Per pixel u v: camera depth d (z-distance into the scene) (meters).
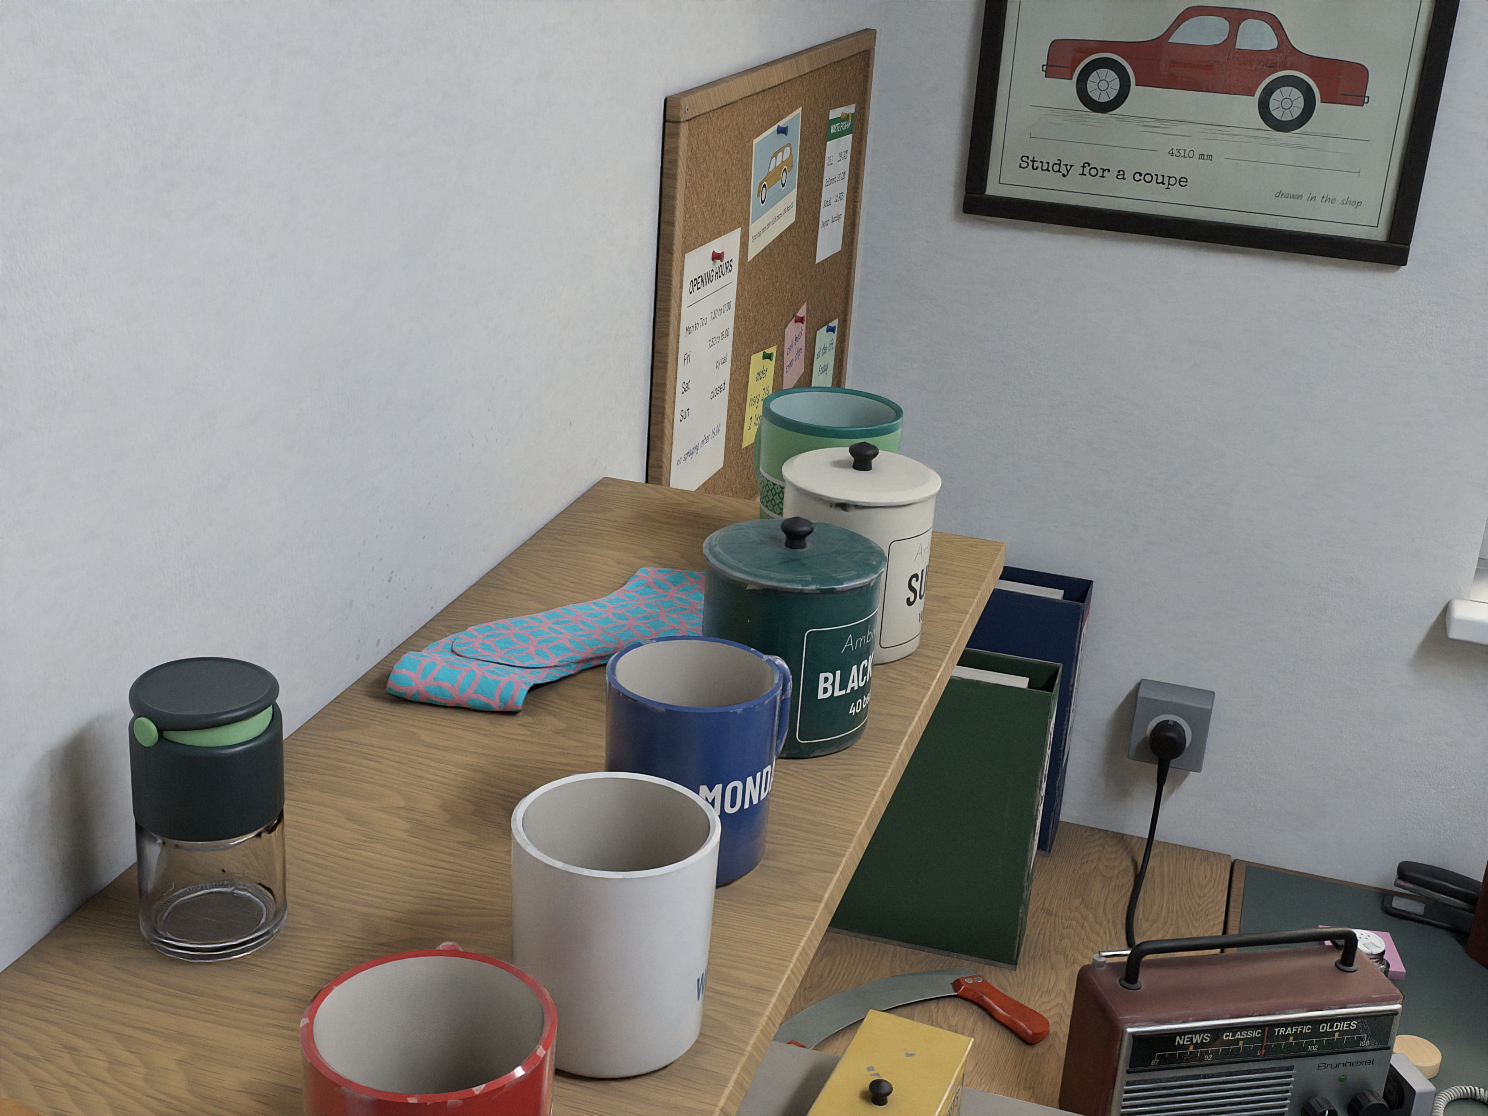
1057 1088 1.763
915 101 2.015
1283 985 1.655
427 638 1.079
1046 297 2.045
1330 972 1.679
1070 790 2.233
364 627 1.030
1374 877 2.158
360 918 0.807
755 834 0.850
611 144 1.275
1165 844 2.208
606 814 0.753
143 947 0.777
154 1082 0.697
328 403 0.948
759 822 0.850
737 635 0.952
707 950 0.725
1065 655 2.073
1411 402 1.970
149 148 0.765
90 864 0.811
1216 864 2.172
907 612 1.083
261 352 0.877
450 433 1.098
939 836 1.912
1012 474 2.123
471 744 0.962
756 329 1.675
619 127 1.284
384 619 1.053
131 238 0.764
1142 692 2.118
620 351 1.362
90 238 0.738
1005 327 2.069
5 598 0.724
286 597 0.939
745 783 0.831
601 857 0.759
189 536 0.843
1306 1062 1.649
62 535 0.752
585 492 1.328
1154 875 2.139
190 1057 0.712
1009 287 2.053
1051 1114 1.474
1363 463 2.005
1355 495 2.019
